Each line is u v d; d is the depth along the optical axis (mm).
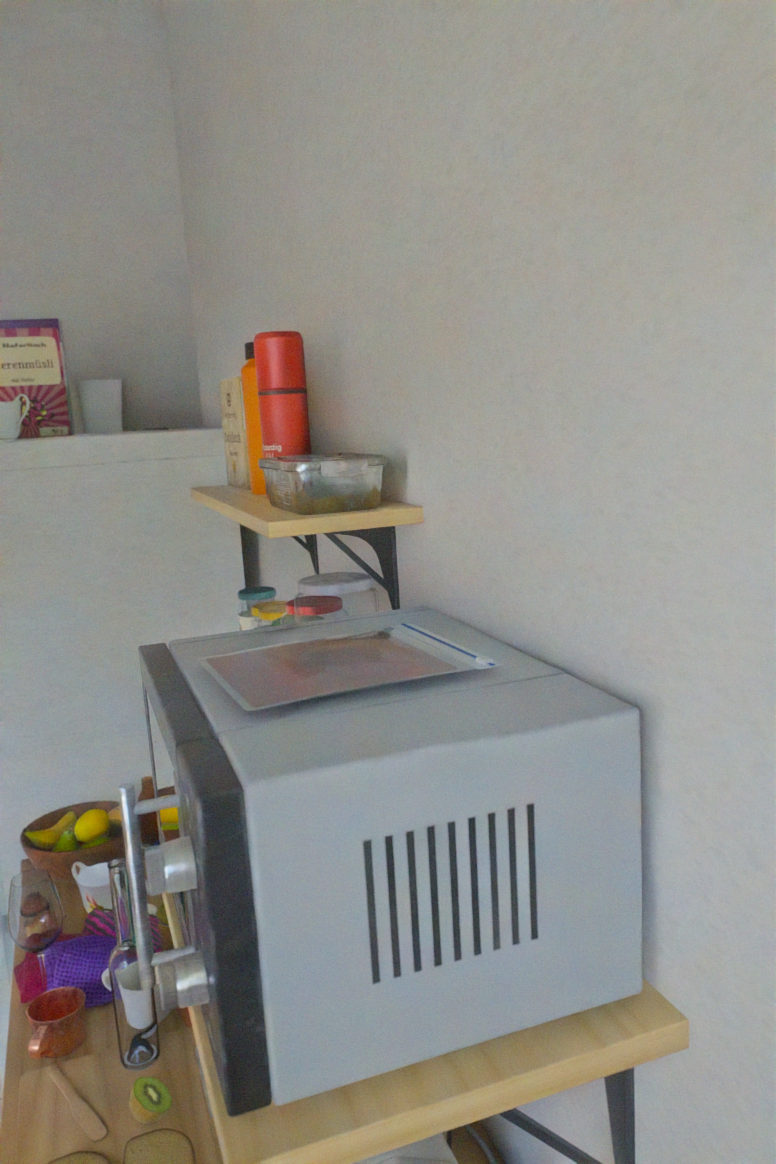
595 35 701
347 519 1115
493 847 674
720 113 586
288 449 1335
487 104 872
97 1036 1412
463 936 677
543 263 810
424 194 1034
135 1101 1193
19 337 2187
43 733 2020
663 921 754
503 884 682
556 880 698
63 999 1432
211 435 2045
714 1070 712
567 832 695
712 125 594
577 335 772
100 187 2562
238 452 1579
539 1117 1033
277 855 616
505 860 680
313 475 1112
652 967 777
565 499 821
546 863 693
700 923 706
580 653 828
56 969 1478
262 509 1230
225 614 2119
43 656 1995
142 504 2017
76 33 2484
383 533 1259
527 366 858
